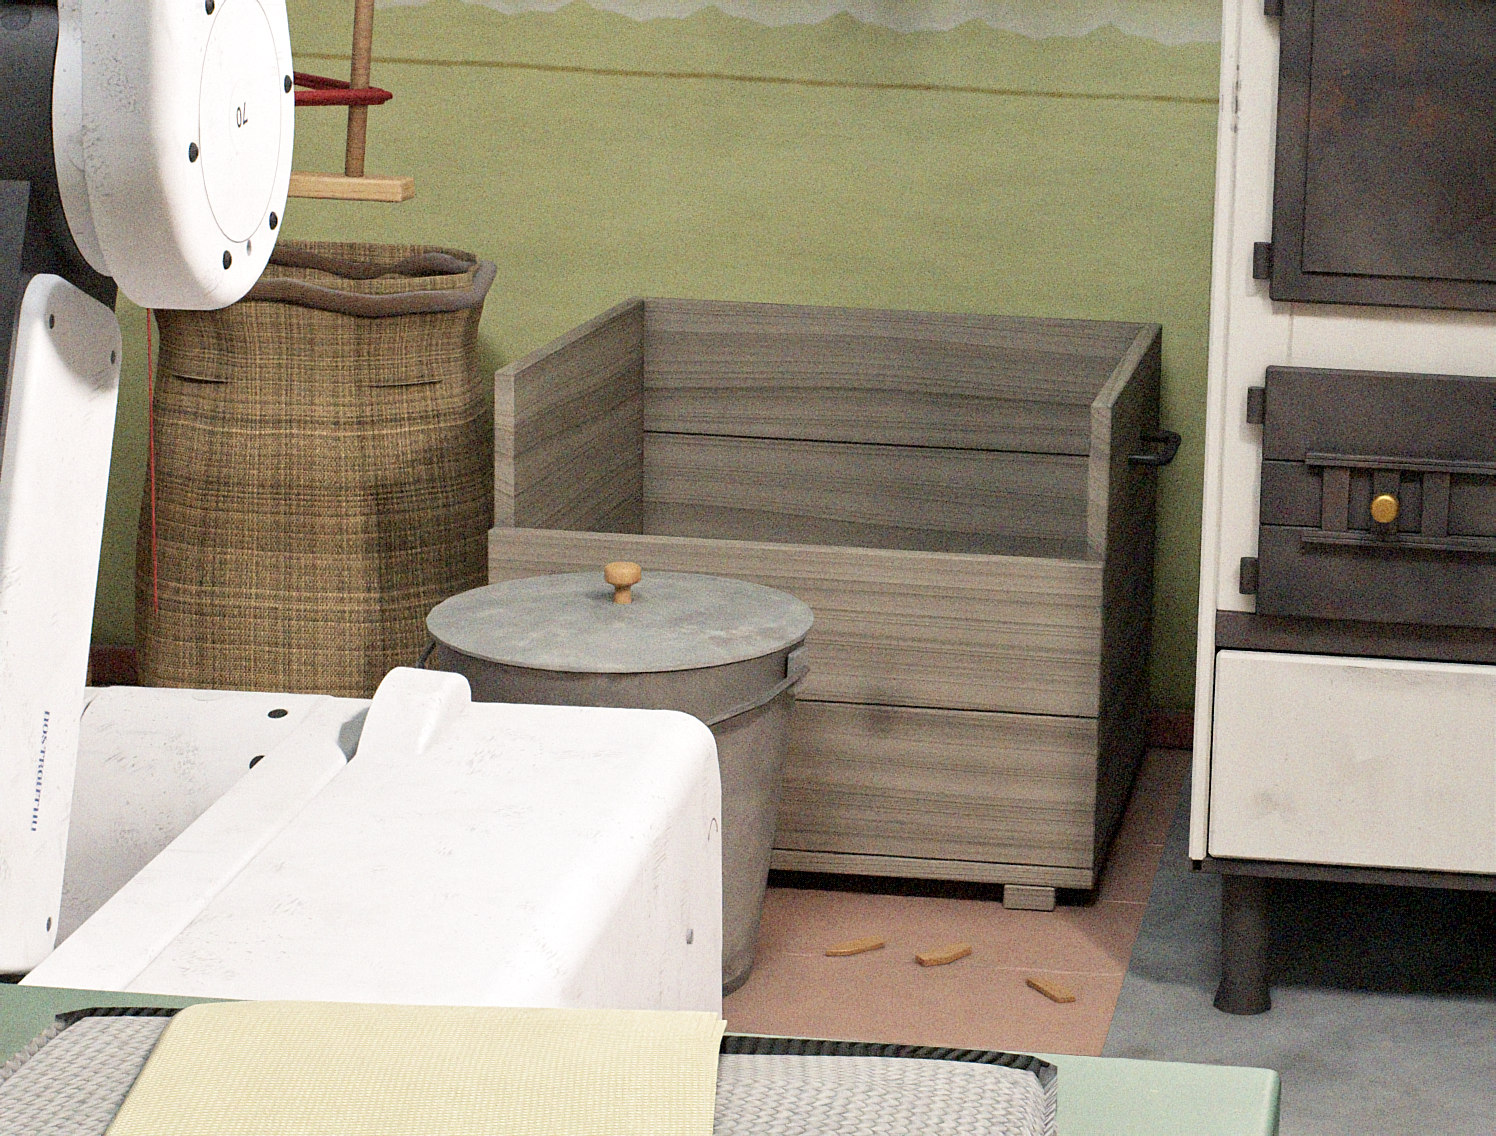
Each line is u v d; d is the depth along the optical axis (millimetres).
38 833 1219
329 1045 715
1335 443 2109
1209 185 2781
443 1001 1194
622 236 2827
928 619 2383
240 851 1359
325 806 1416
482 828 1395
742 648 2139
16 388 1194
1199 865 2184
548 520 2504
